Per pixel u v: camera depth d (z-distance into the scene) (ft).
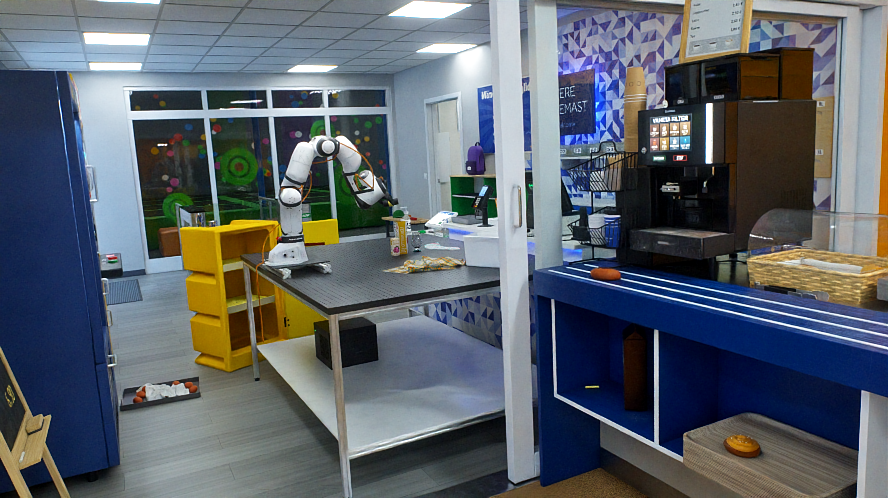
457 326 15.267
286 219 10.790
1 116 8.435
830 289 6.327
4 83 8.412
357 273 10.433
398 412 9.661
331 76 30.596
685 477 7.742
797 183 7.694
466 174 25.543
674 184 7.546
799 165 7.675
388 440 8.779
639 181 8.300
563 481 8.852
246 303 14.652
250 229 14.583
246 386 13.272
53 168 8.765
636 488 8.540
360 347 11.955
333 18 18.538
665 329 6.386
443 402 9.953
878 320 5.347
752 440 5.938
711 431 6.414
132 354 15.990
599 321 8.555
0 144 8.462
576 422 8.878
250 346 14.733
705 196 7.579
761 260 7.215
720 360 7.064
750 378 6.744
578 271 8.085
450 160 34.014
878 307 5.971
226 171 29.068
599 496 8.428
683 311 6.152
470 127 25.861
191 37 20.190
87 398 9.260
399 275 10.068
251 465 9.807
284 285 10.082
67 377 9.113
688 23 7.790
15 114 8.503
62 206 8.862
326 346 11.836
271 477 9.402
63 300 8.989
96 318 9.209
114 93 26.499
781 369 6.408
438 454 9.838
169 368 14.725
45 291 8.877
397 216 31.719
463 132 26.414
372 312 8.464
